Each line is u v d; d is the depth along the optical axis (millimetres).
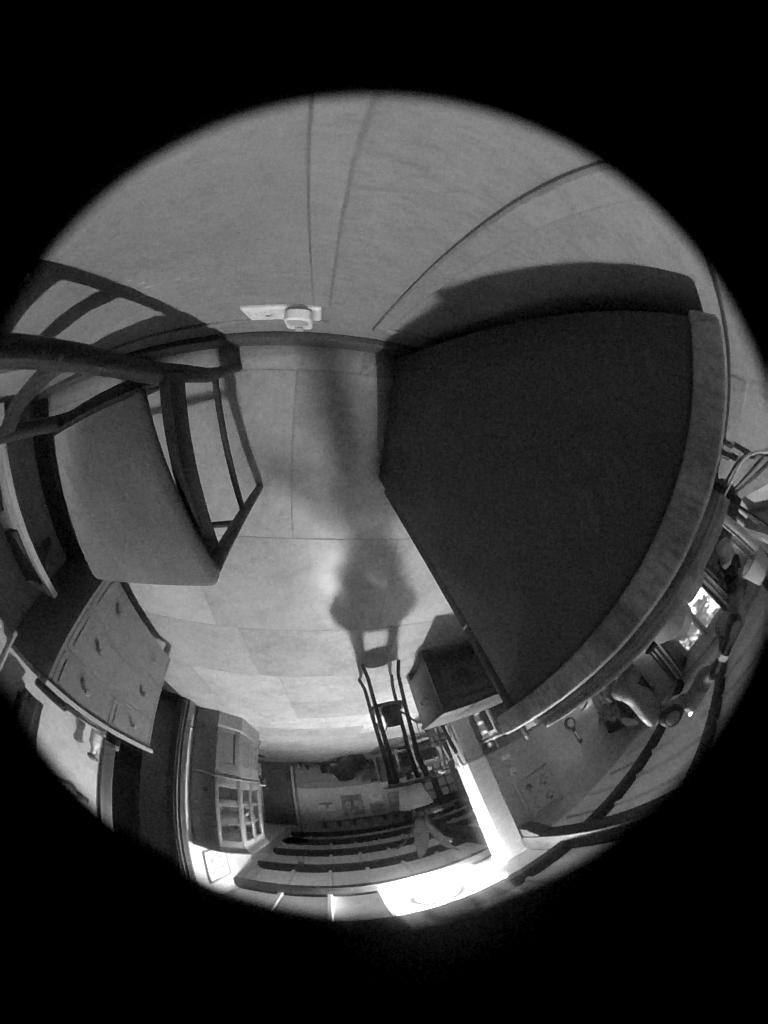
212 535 412
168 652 1011
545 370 187
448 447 400
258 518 839
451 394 383
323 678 1456
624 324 82
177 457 301
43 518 381
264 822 2010
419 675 1456
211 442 683
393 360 692
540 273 118
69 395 372
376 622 1231
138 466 254
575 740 1567
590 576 146
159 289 146
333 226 108
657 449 86
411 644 1419
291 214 88
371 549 999
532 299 172
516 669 207
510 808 920
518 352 220
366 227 114
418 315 336
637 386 92
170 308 218
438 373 425
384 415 770
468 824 1570
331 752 3414
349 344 576
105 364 116
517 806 913
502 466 270
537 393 204
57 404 348
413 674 1645
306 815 2785
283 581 988
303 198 70
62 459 186
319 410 722
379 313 353
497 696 1200
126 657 605
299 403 699
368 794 3834
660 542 80
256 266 170
